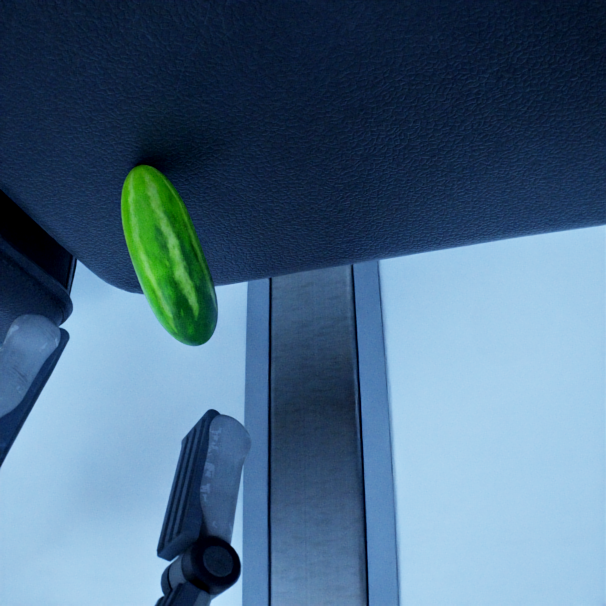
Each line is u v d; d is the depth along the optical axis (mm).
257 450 338
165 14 136
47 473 372
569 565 267
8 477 379
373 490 310
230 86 158
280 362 356
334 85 158
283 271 244
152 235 177
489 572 278
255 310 378
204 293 185
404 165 187
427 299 352
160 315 185
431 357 336
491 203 204
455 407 320
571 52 145
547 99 160
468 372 326
